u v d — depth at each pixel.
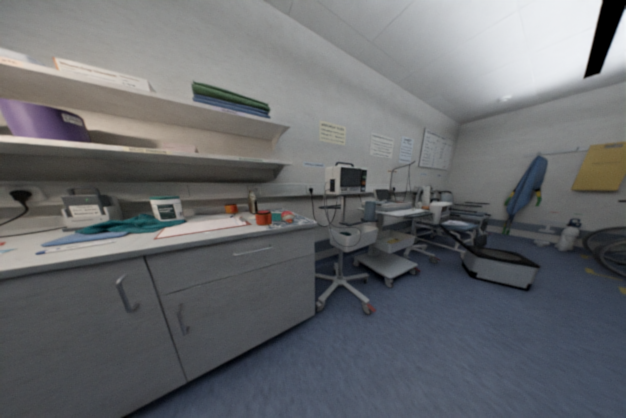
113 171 0.715
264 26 0.894
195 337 0.558
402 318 0.944
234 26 0.825
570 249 1.856
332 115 1.264
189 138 0.829
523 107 2.046
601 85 1.599
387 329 0.871
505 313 0.979
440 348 0.769
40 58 0.564
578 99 1.755
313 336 0.831
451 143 2.563
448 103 1.944
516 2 0.877
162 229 0.605
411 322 0.916
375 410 0.557
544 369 0.681
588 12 0.925
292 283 0.743
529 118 2.046
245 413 0.550
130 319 0.449
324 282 1.297
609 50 1.164
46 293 0.357
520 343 0.793
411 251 1.908
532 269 1.140
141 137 0.737
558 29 1.025
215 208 0.952
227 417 0.541
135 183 0.720
